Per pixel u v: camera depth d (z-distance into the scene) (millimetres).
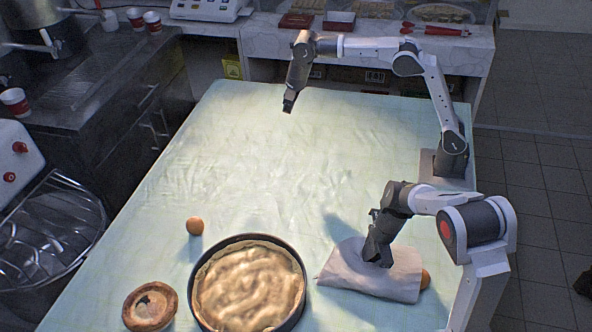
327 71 2375
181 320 963
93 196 1429
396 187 832
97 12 1616
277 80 2368
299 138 1412
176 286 1028
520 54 3280
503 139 2572
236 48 2359
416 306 957
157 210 1211
